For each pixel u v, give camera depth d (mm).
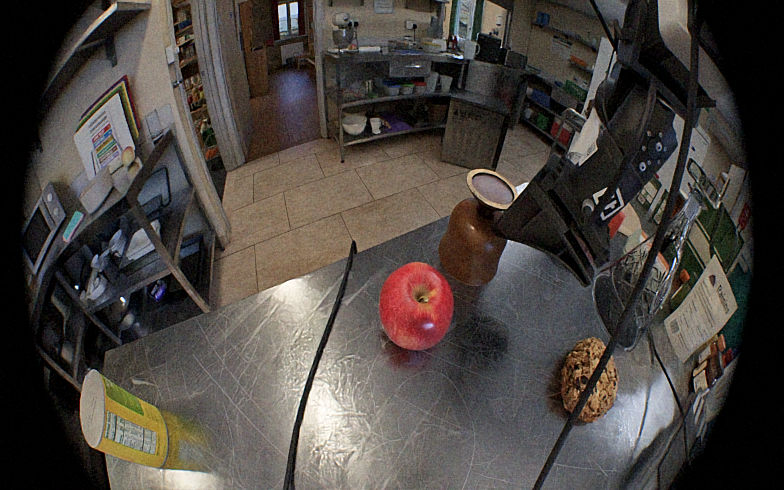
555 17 2216
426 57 1843
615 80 109
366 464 155
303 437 165
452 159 2224
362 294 273
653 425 98
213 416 155
